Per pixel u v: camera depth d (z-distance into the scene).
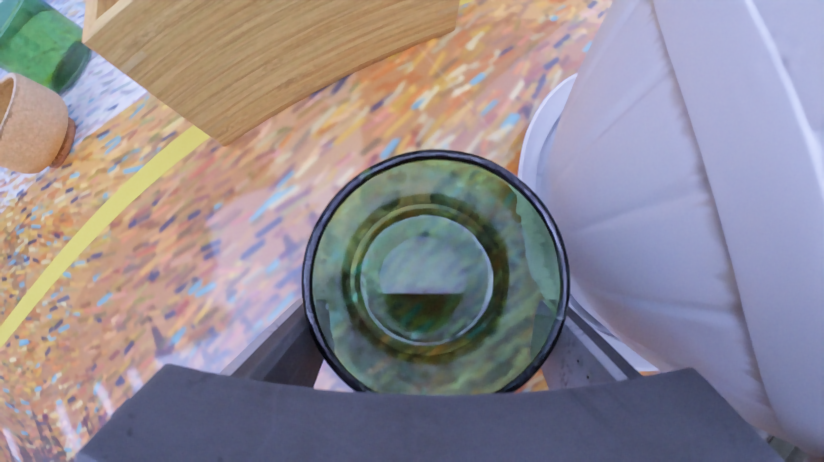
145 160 0.183
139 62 0.092
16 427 0.150
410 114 0.187
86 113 0.189
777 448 0.720
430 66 0.191
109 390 0.162
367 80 0.189
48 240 0.175
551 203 0.142
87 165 0.183
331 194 0.180
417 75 0.190
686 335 0.059
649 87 0.054
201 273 0.174
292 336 0.079
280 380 0.068
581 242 0.106
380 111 0.187
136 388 0.163
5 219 0.176
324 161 0.183
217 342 0.169
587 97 0.086
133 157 0.183
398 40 0.179
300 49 0.146
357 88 0.189
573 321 0.084
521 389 0.168
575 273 0.126
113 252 0.175
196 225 0.178
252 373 0.059
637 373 0.055
